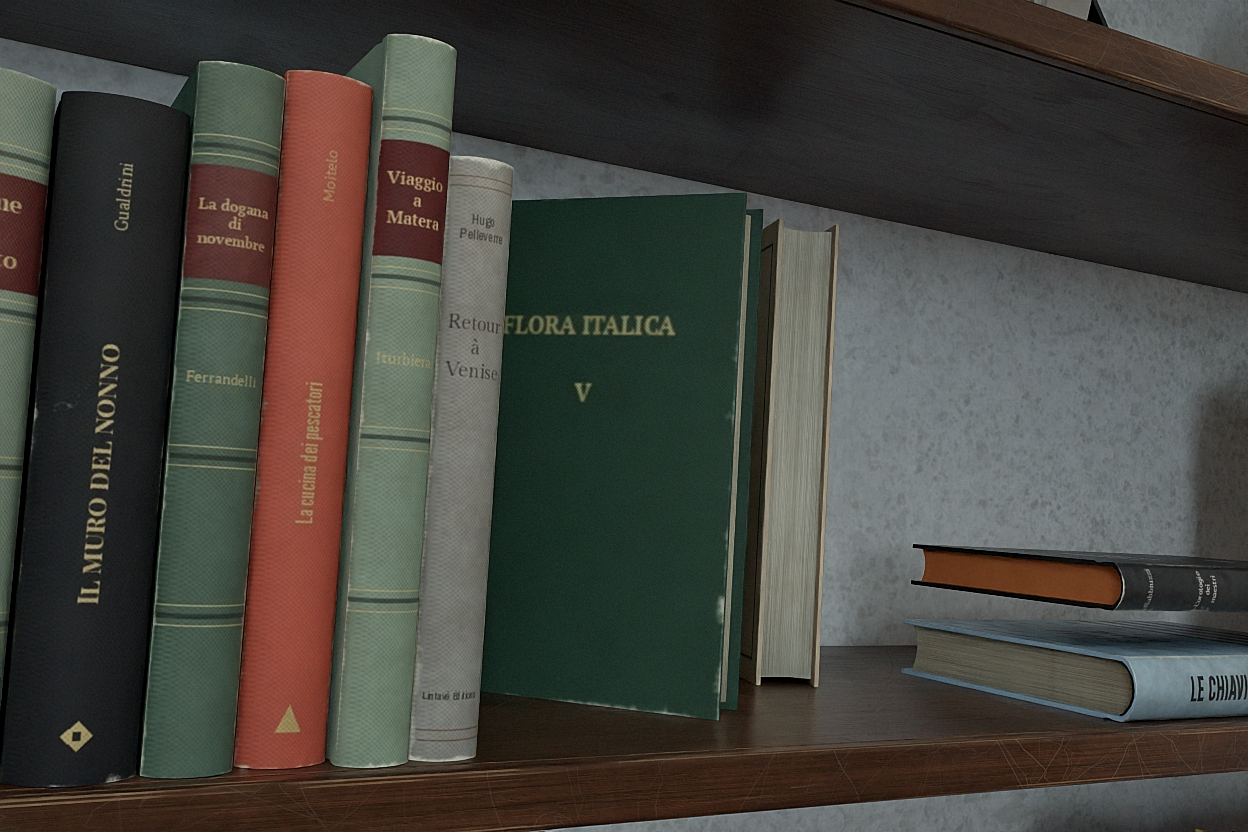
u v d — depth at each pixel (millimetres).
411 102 385
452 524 391
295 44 548
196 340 354
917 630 663
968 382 844
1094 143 623
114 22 534
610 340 517
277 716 365
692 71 552
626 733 450
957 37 496
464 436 393
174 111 353
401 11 502
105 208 340
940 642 648
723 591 491
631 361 513
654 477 505
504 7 492
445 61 392
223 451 355
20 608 333
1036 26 505
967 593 838
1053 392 884
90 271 338
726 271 501
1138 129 598
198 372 353
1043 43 507
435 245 389
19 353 338
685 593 496
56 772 330
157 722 347
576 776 394
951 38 497
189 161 361
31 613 332
